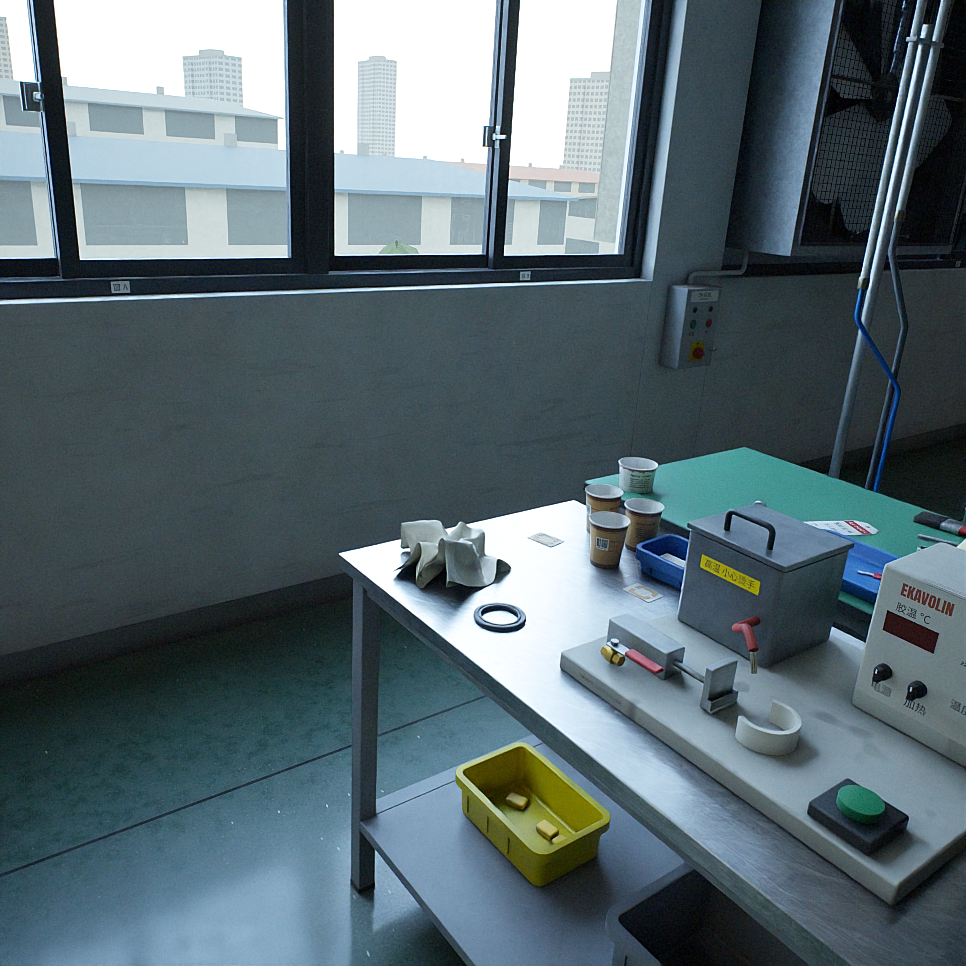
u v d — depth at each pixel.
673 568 1.573
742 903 0.989
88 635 2.630
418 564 1.542
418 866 1.718
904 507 2.020
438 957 1.757
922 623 1.111
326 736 2.402
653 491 2.018
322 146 2.657
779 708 1.152
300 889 1.898
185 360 2.544
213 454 2.688
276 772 2.250
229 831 2.046
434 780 1.959
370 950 1.763
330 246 2.839
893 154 2.517
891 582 1.136
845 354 4.622
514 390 3.330
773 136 3.565
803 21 3.382
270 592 2.964
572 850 1.702
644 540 1.723
